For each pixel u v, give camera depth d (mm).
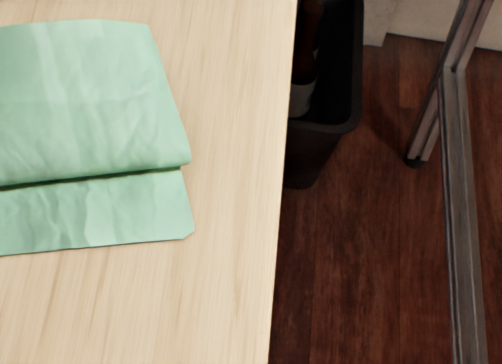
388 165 1662
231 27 532
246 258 453
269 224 465
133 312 429
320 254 1545
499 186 1671
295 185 1592
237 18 537
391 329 1488
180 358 421
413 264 1559
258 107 504
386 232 1586
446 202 1372
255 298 442
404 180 1649
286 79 517
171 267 445
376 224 1591
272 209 470
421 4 1769
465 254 1310
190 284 441
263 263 453
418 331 1492
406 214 1611
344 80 1558
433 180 1658
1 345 412
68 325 422
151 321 428
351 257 1550
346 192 1619
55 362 412
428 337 1489
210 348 425
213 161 481
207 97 503
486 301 1539
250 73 516
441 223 1611
